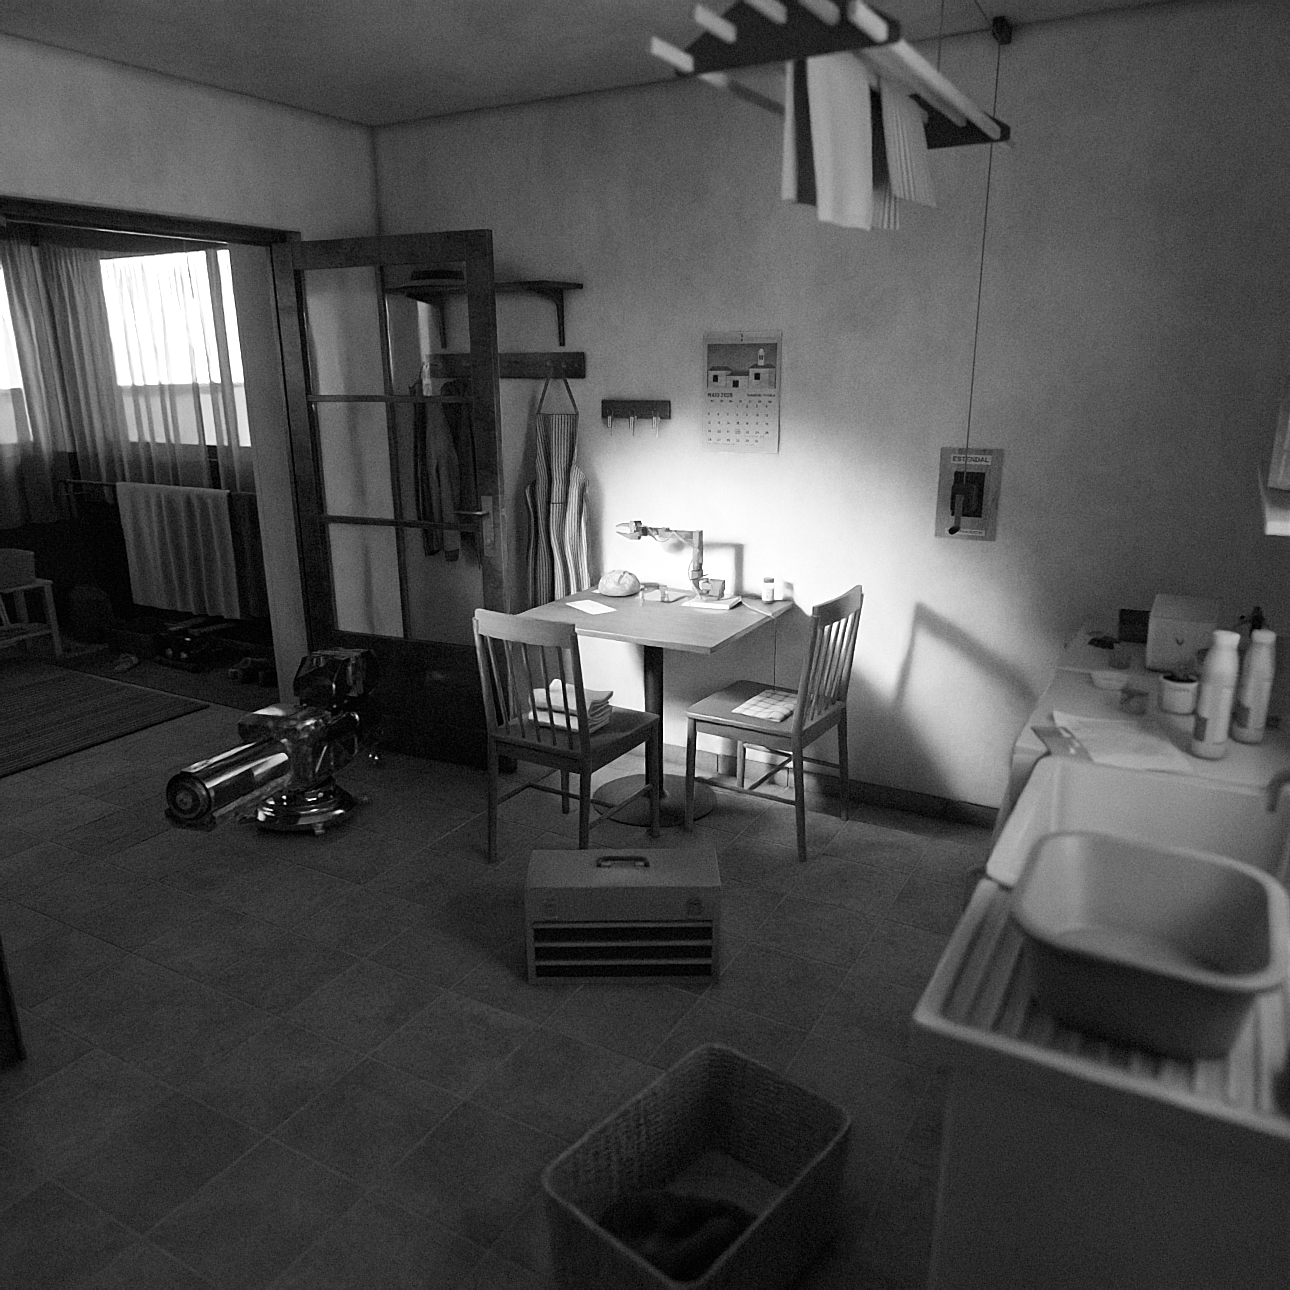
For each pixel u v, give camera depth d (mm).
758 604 3743
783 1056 2465
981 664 3504
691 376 3770
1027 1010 1254
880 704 3725
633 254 3763
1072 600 3304
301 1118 2280
